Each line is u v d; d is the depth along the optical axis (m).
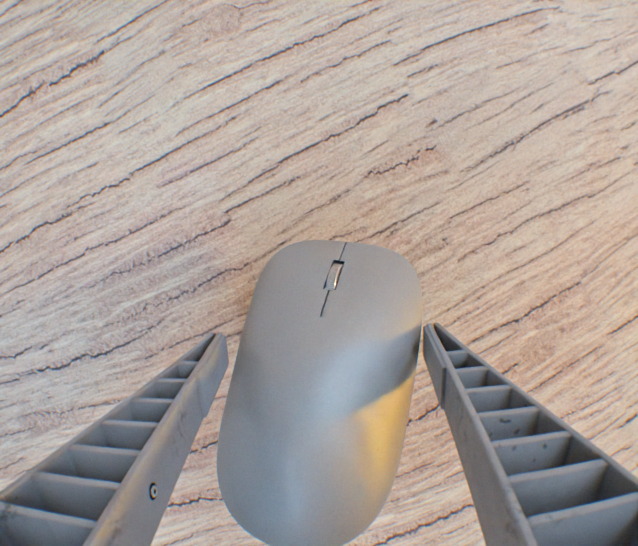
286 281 0.166
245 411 0.147
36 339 0.211
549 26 0.197
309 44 0.200
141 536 0.084
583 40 0.197
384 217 0.205
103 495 0.082
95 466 0.095
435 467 0.214
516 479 0.076
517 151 0.202
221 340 0.158
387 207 0.205
